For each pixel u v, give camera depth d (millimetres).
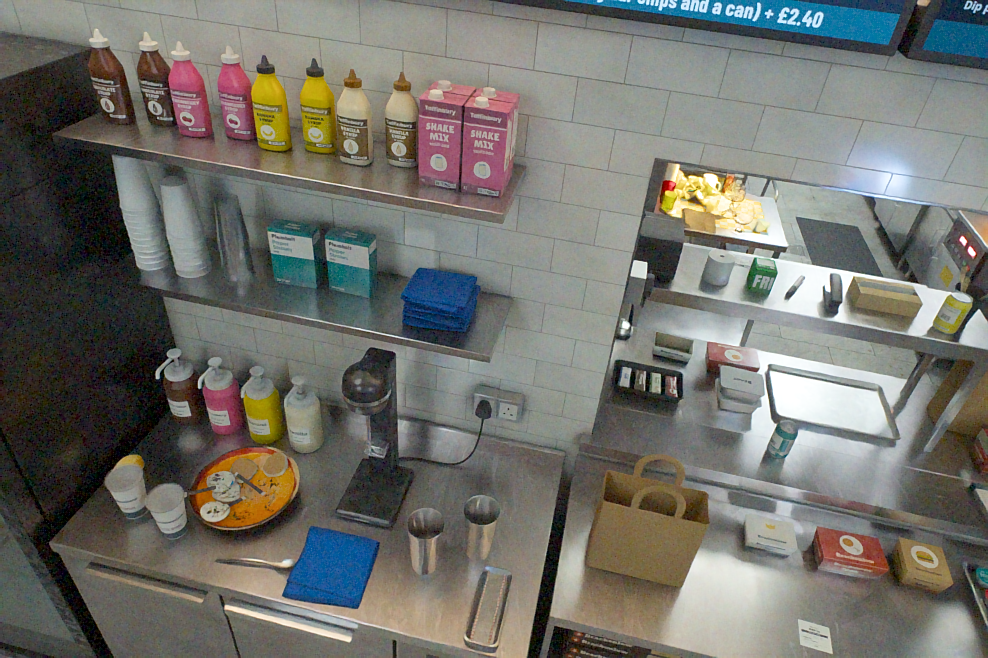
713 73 1377
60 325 1694
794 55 1327
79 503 1887
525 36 1413
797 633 1733
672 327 4009
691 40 1351
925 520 1900
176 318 2124
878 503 1916
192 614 1835
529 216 1655
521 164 1580
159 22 1566
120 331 1917
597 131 1497
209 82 1628
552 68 1439
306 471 2018
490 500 1786
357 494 1930
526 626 1684
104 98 1530
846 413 2221
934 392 2354
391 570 1777
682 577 1778
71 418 1793
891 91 1328
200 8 1526
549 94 1472
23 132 1483
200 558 1757
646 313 4106
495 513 1789
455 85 1423
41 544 1779
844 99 1354
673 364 2353
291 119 1638
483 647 1631
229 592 1706
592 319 1792
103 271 1805
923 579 1831
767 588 1832
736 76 1372
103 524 1813
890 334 1892
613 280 1709
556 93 1468
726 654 1671
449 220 1709
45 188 1569
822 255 5332
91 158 1689
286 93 1602
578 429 2035
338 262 1697
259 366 1986
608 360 1868
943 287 4091
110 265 1827
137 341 1999
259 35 1533
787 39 1248
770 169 1465
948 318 1864
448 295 1643
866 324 1902
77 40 1637
